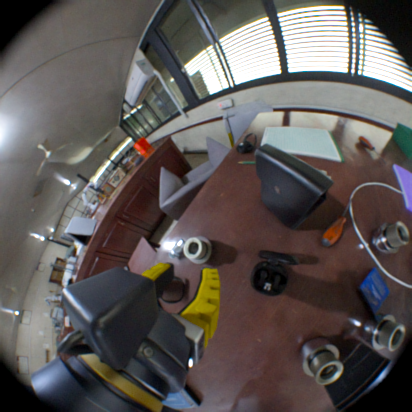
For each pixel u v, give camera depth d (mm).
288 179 89
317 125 215
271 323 92
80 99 705
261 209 208
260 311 112
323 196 67
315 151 183
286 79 394
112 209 1024
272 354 56
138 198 1225
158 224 1681
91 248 908
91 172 5916
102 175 7150
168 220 1652
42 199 1558
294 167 79
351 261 63
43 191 1472
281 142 262
